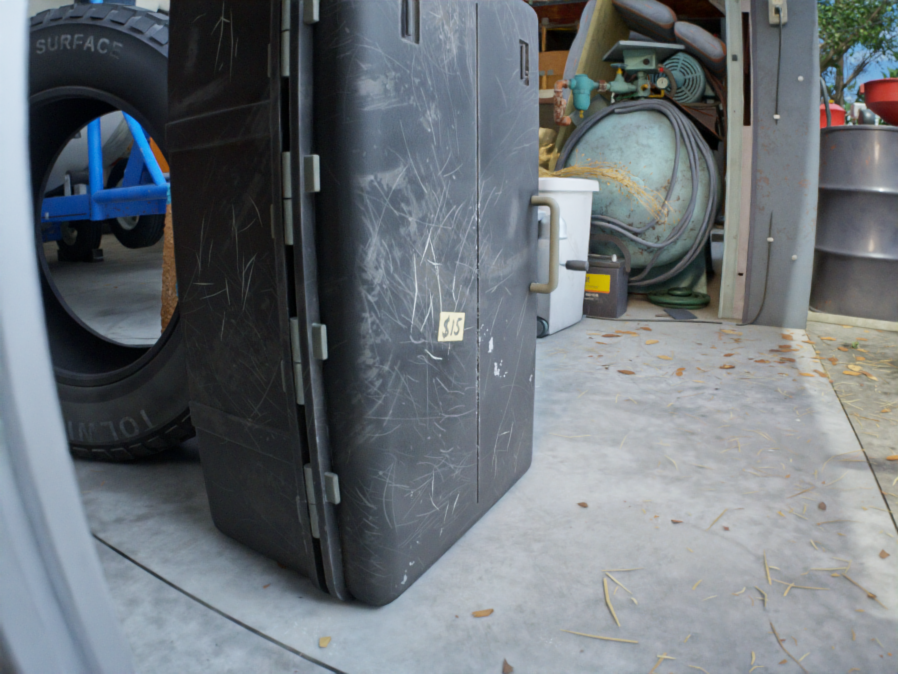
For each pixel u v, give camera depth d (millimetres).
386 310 514
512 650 526
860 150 1756
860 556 617
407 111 506
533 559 681
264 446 590
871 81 1773
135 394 831
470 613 584
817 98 1634
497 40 640
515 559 682
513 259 739
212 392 627
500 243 701
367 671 496
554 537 727
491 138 653
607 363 1484
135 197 1575
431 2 515
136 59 709
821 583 580
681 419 1104
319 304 516
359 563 560
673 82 2029
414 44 501
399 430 551
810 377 1324
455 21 557
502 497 834
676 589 605
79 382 846
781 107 1695
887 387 1222
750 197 1869
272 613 570
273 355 557
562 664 504
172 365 818
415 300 552
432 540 630
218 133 535
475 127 617
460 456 668
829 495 774
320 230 495
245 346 578
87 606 110
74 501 109
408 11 487
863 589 551
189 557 657
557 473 904
